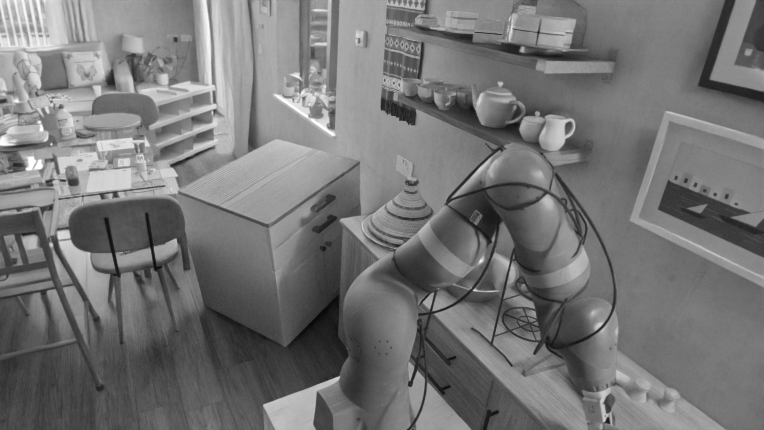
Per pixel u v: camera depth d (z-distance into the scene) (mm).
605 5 1349
